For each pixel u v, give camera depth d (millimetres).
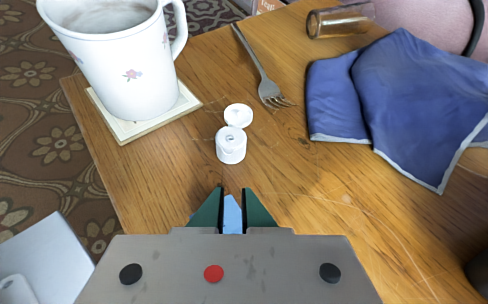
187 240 85
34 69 1190
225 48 333
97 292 68
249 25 365
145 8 229
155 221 204
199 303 66
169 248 81
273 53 331
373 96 267
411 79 289
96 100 268
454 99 270
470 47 350
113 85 210
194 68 309
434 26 373
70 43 182
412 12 390
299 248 83
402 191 227
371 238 203
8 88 1116
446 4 376
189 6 1545
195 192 219
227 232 179
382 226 209
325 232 204
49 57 1242
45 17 180
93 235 792
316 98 274
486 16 355
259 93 285
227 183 225
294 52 334
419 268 193
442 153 249
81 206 842
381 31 367
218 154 230
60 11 205
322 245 84
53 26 177
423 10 384
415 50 322
